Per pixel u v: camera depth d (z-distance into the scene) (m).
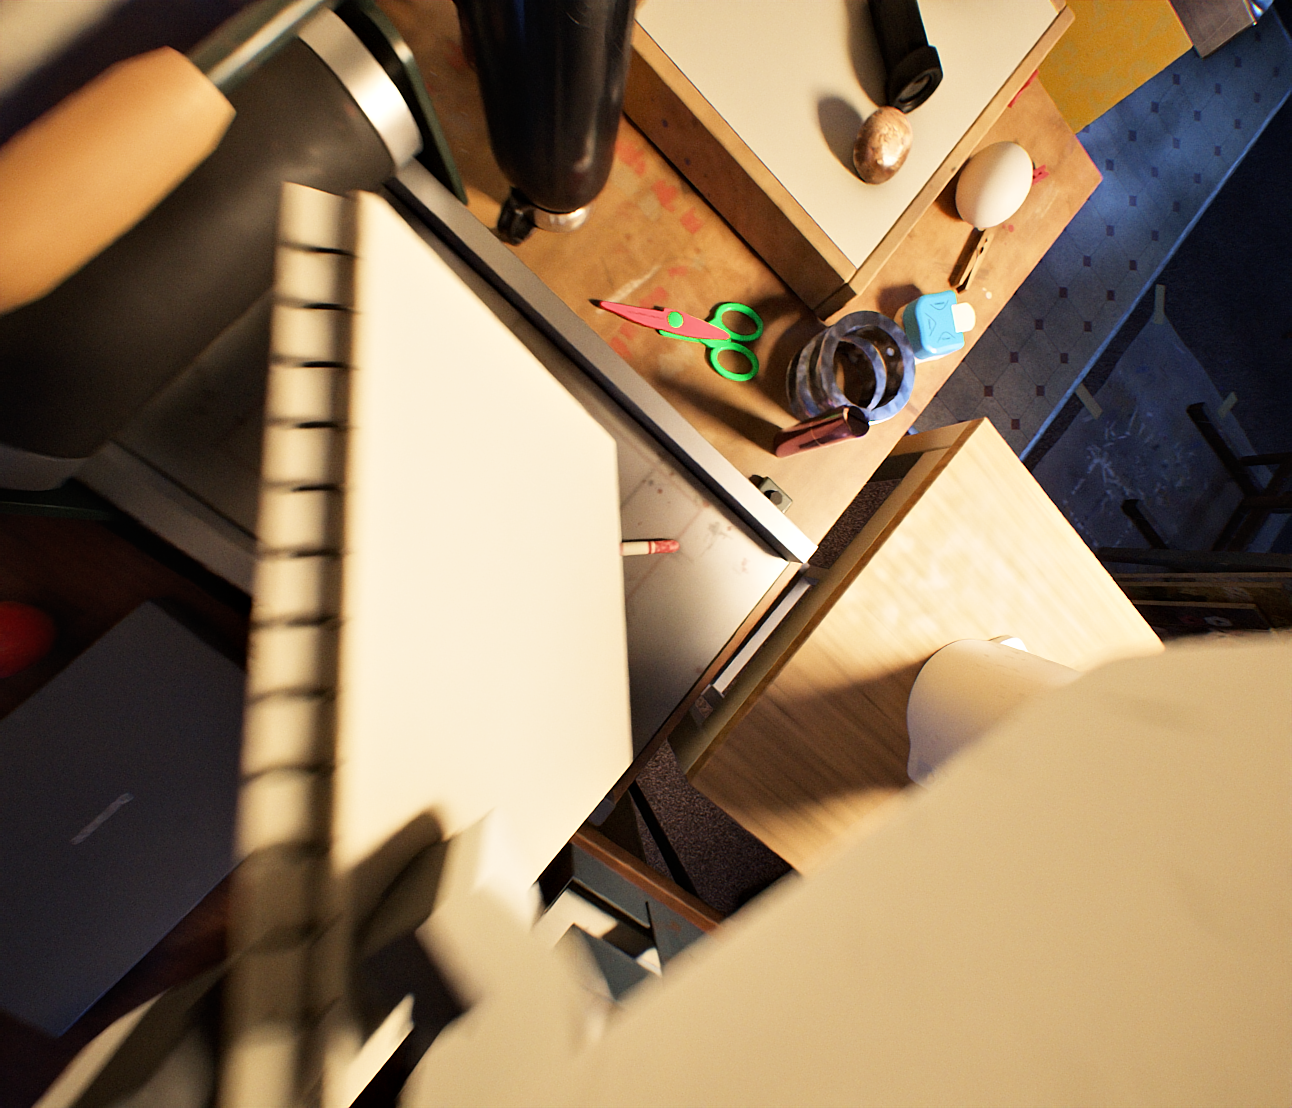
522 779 0.094
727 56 0.351
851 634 0.429
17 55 0.242
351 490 0.062
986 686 0.399
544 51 0.222
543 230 0.382
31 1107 0.404
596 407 0.368
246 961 0.052
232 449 0.310
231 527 0.307
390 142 0.266
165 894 0.402
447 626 0.076
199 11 0.285
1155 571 1.764
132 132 0.184
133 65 0.182
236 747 0.410
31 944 0.381
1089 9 0.560
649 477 0.381
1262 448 1.887
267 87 0.227
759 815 0.414
